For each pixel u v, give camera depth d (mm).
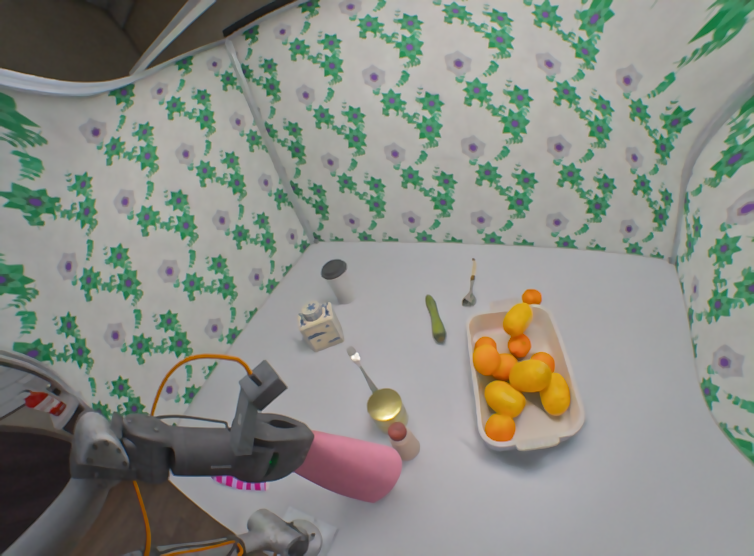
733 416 415
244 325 1168
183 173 865
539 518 504
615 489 466
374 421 708
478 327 857
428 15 649
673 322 679
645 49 459
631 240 882
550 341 763
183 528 1360
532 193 941
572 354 748
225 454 345
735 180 448
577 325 803
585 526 437
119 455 230
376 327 1001
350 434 764
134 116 633
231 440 355
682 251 710
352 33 759
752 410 394
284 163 1218
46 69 1257
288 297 1233
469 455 652
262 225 1204
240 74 947
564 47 550
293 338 1062
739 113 465
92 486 198
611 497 457
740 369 410
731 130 469
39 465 1355
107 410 663
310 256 1407
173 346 900
